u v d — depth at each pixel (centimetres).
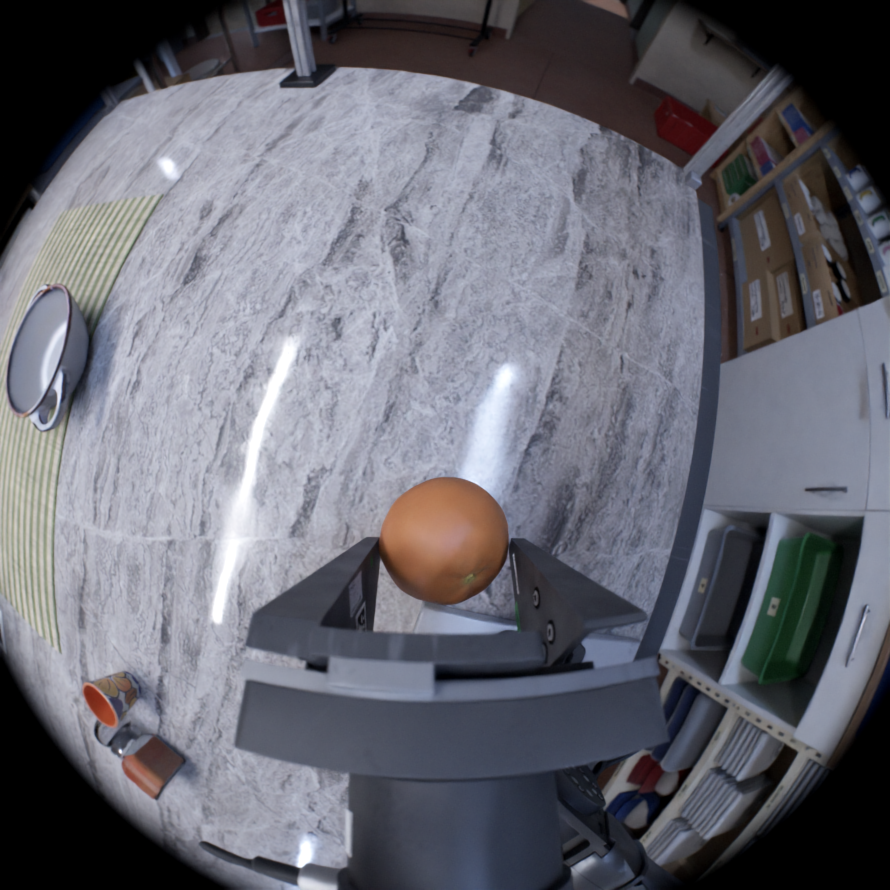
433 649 7.1
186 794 20.4
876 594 35.0
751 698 59.9
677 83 129.7
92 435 24.0
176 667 23.0
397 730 6.0
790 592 63.5
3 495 20.6
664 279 31.7
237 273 27.1
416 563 14.6
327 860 21.4
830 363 62.5
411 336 28.2
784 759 55.7
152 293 25.9
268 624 7.6
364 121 30.1
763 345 105.6
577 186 31.8
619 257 31.3
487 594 27.0
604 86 142.7
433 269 29.0
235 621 24.5
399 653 7.0
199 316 26.4
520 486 28.0
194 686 23.1
